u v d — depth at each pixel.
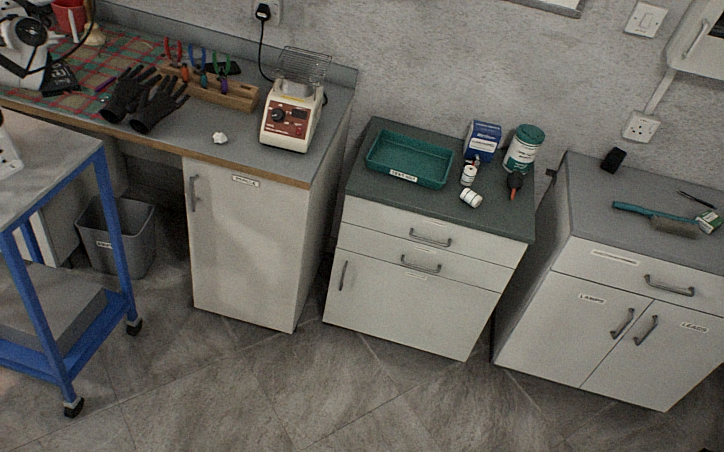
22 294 1.429
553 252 1.822
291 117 1.626
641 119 1.818
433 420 2.089
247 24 1.938
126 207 2.270
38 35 1.381
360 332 2.313
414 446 2.004
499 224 1.721
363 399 2.100
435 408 2.125
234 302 2.089
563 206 1.853
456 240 1.785
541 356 2.109
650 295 1.790
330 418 2.025
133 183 2.571
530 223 1.750
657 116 1.838
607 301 1.847
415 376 2.209
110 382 1.984
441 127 2.043
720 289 1.713
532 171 1.954
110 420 1.890
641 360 2.004
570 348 2.043
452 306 2.002
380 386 2.151
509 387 2.248
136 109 1.642
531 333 2.034
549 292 1.876
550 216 1.971
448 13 1.766
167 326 2.182
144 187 2.571
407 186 1.779
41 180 1.381
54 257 2.152
